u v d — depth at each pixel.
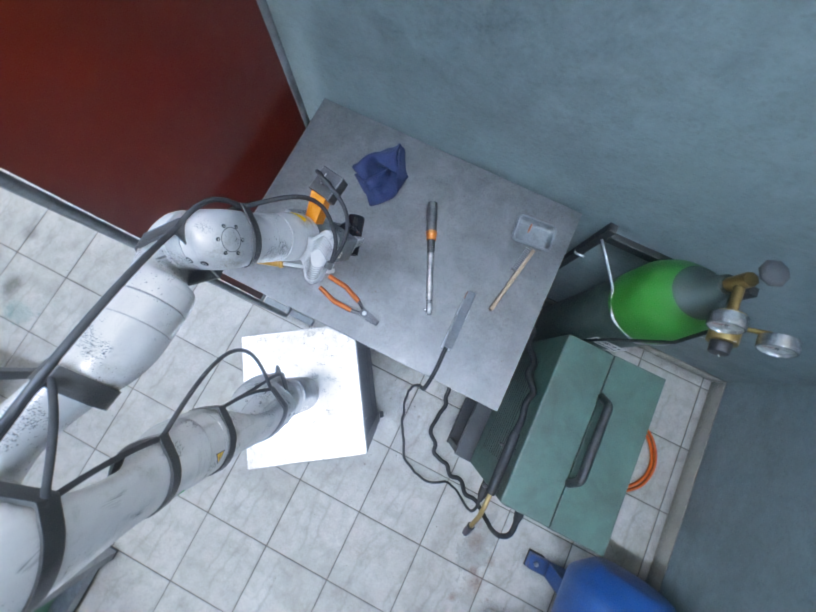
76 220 0.592
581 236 1.089
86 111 0.539
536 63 0.653
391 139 0.995
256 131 0.912
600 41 0.571
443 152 0.989
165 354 1.680
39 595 0.262
